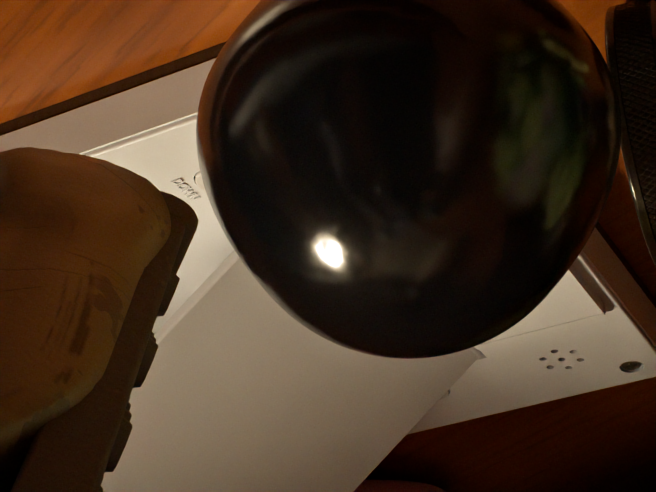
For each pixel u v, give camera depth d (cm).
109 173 9.7
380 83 17.0
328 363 31.9
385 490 40.4
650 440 40.9
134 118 28.4
